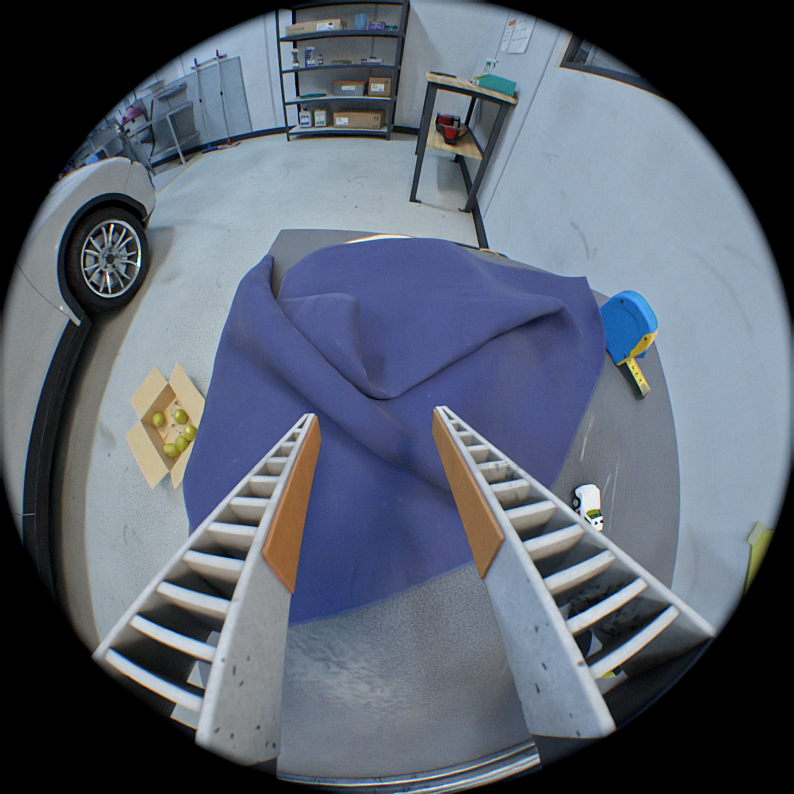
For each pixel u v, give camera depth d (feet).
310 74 4.142
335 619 0.491
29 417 1.175
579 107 1.105
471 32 2.370
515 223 3.021
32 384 1.242
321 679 0.411
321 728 0.322
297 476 0.209
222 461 0.582
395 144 6.293
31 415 1.217
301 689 0.385
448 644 0.487
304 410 0.636
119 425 2.660
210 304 3.513
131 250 2.993
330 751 0.272
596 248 1.551
